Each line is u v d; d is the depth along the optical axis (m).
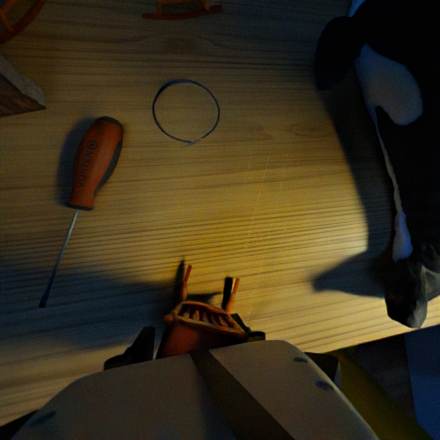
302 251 0.218
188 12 0.220
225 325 0.133
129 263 0.187
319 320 0.213
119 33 0.209
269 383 0.072
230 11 0.235
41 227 0.178
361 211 0.236
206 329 0.115
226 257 0.203
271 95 0.232
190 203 0.203
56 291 0.175
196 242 0.200
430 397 1.058
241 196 0.213
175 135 0.208
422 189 0.198
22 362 0.166
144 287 0.187
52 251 0.178
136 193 0.195
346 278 0.224
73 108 0.194
